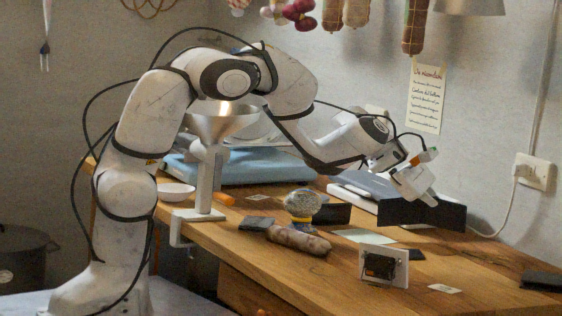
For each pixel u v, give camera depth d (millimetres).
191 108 2981
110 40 4159
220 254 2776
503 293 2543
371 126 2769
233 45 4113
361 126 2765
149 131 2530
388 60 3313
